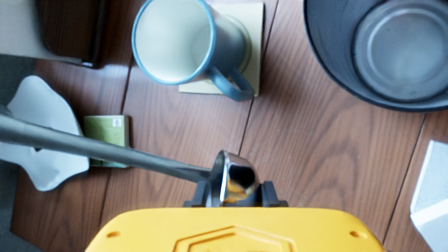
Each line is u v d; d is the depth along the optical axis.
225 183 0.205
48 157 0.521
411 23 0.346
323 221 0.141
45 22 0.411
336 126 0.380
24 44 0.410
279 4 0.396
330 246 0.122
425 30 0.342
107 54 0.487
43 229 0.548
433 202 0.330
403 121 0.356
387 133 0.362
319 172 0.389
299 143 0.395
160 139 0.462
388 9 0.353
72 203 0.523
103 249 0.124
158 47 0.376
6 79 0.597
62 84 0.520
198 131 0.441
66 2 0.430
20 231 0.567
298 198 0.399
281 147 0.403
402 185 0.364
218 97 0.429
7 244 0.687
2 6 0.378
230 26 0.365
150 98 0.465
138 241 0.128
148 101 0.466
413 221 0.356
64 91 0.519
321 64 0.187
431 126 0.347
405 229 0.360
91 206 0.510
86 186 0.512
